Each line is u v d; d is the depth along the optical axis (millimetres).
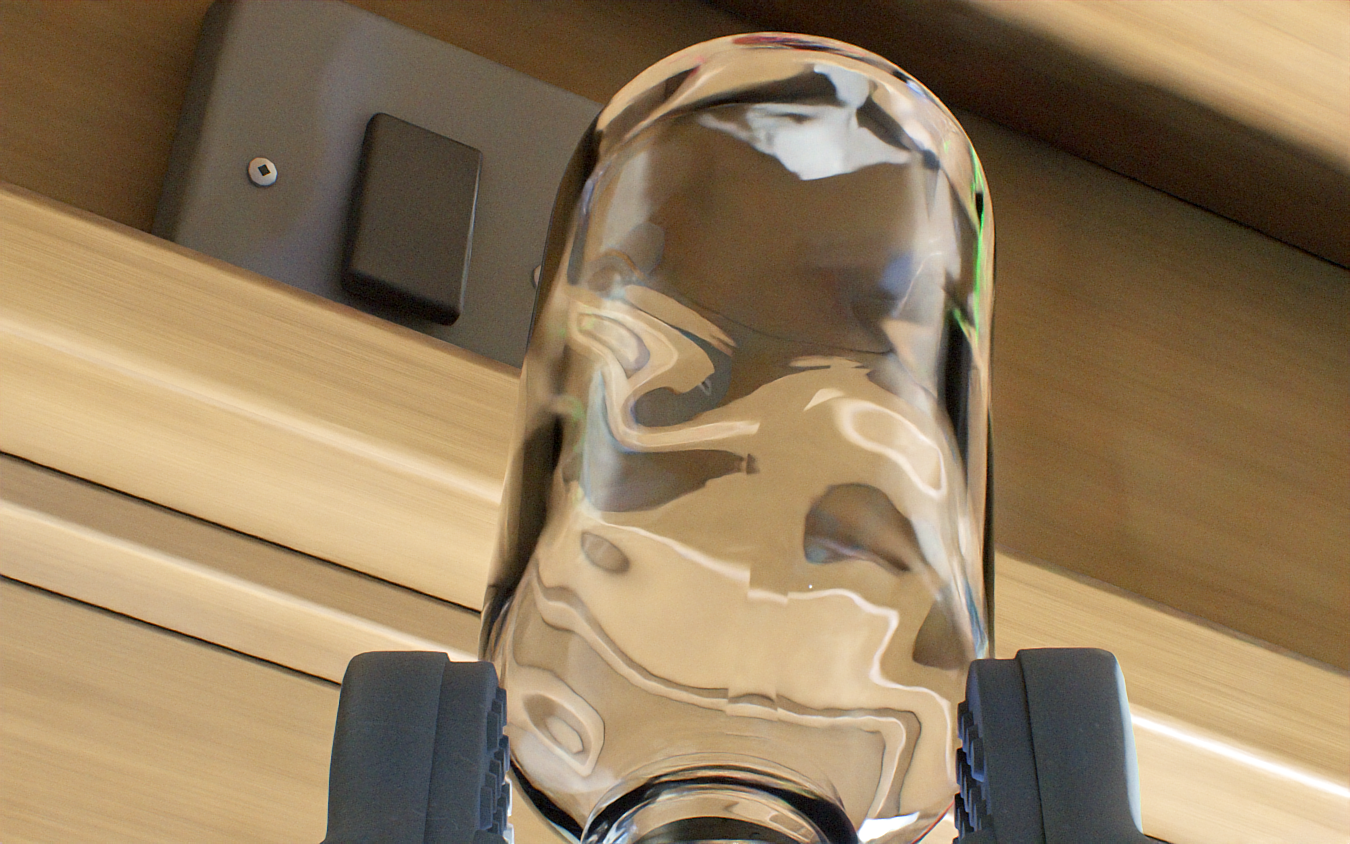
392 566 577
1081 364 751
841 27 733
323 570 578
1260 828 626
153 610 586
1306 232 780
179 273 532
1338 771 605
